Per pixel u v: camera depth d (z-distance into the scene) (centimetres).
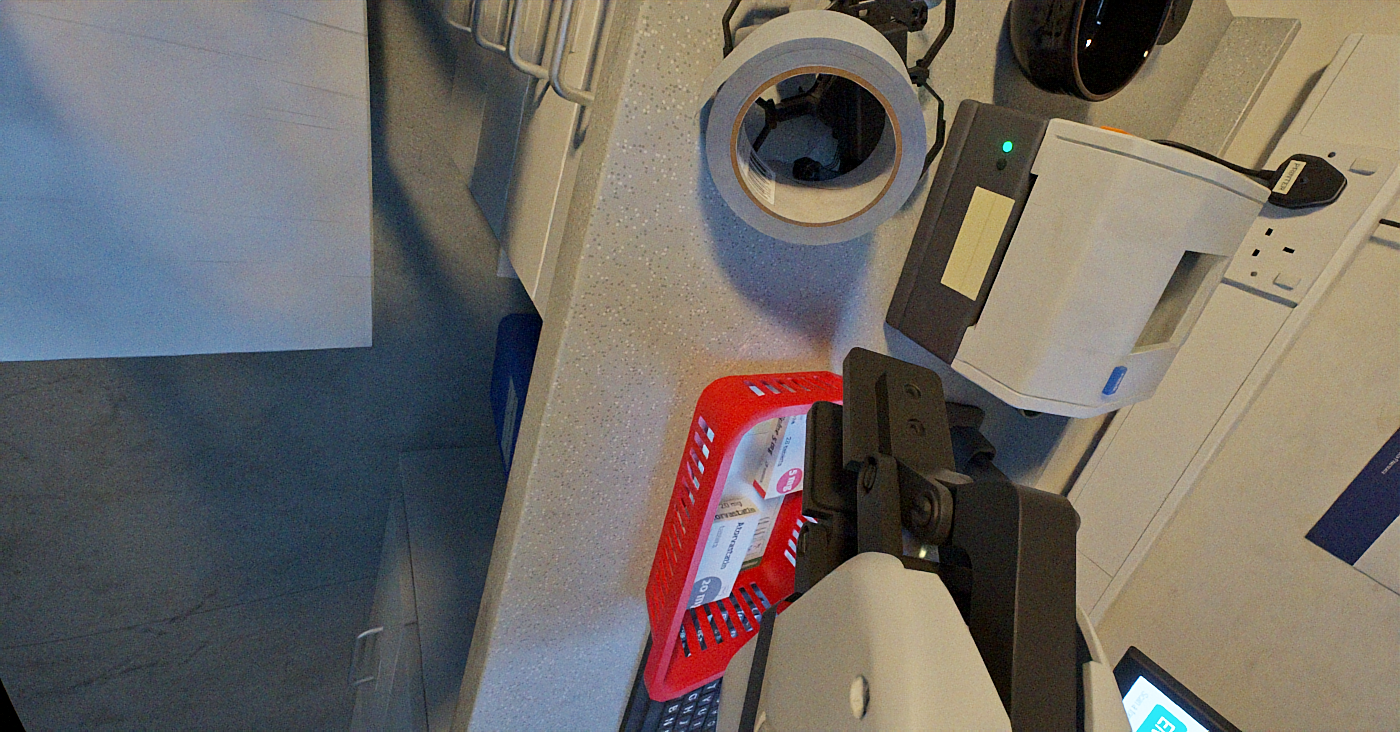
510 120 58.7
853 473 17.3
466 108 77.5
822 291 42.8
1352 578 53.8
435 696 80.8
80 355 28.1
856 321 46.8
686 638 50.5
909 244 46.3
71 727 107.5
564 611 41.8
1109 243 35.1
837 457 17.4
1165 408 61.9
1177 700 49.2
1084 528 67.3
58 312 27.0
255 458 105.1
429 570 97.8
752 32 27.8
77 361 86.3
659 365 36.8
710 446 36.8
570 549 39.4
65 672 103.2
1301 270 53.6
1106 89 41.5
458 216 106.5
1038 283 37.5
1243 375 57.0
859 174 32.4
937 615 8.6
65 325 27.4
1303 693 55.8
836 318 45.1
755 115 32.7
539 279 47.5
